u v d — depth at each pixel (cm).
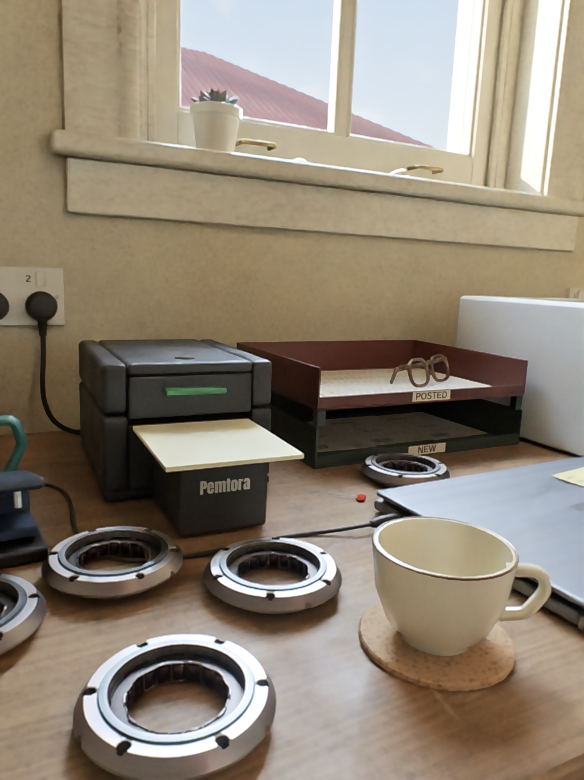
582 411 77.8
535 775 28.0
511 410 86.0
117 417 56.6
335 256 99.6
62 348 83.2
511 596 43.9
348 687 33.4
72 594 39.7
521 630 39.6
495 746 29.6
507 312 88.1
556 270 123.2
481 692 33.5
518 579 43.9
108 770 26.0
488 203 108.4
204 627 38.5
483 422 91.0
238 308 93.7
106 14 77.0
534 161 117.8
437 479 64.6
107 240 83.2
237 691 30.9
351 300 102.6
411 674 34.0
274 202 91.6
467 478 62.7
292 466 71.5
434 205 104.9
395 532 40.0
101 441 57.4
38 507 56.4
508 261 116.9
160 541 45.8
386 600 35.5
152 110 91.2
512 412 85.9
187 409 59.1
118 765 26.0
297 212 93.6
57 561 42.3
